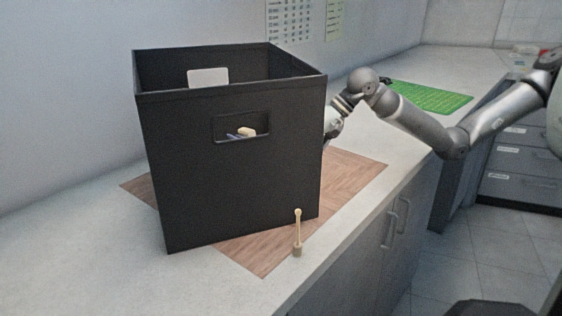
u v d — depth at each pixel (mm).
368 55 1994
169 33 995
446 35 2505
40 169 844
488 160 2187
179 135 601
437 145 969
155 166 610
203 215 693
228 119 973
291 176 729
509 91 993
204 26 1079
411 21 2327
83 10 812
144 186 917
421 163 1074
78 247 724
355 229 789
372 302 1210
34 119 802
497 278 1837
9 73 742
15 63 745
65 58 813
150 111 566
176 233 689
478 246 2041
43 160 843
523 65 2045
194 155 628
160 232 765
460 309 1373
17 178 812
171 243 695
